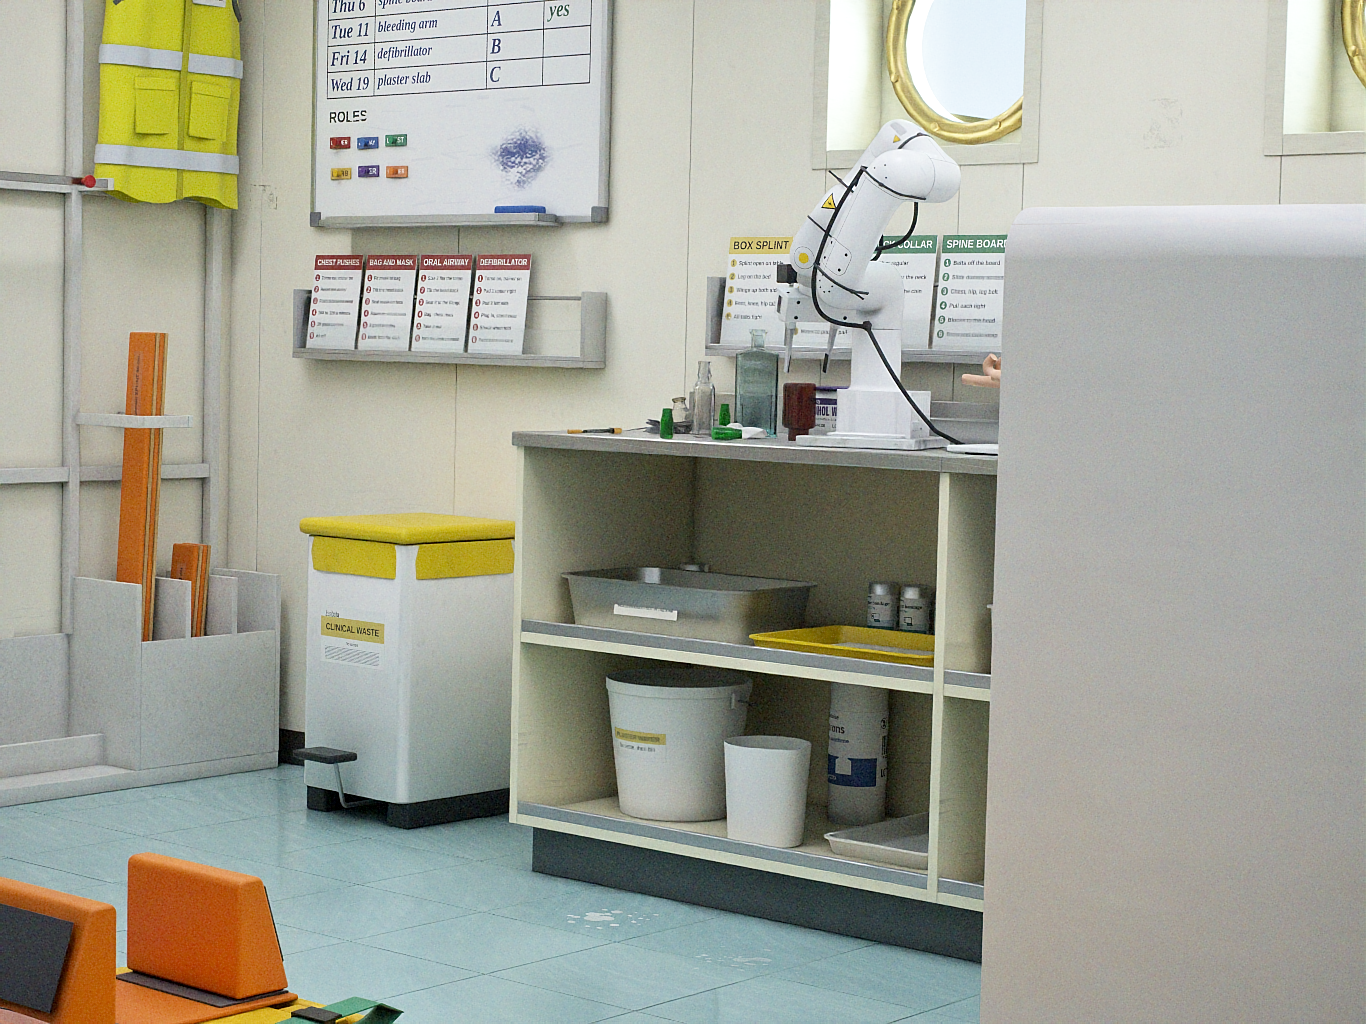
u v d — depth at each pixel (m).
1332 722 2.702
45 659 5.407
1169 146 4.231
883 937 4.101
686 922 4.218
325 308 5.496
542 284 5.139
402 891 4.400
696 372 4.892
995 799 2.938
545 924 4.178
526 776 4.570
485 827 4.992
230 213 5.735
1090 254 2.844
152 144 5.423
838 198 4.147
